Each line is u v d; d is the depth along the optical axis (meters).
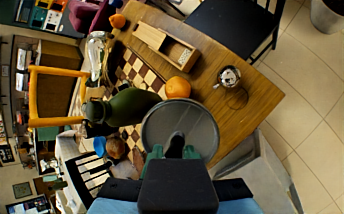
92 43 0.496
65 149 1.301
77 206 1.165
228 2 0.577
